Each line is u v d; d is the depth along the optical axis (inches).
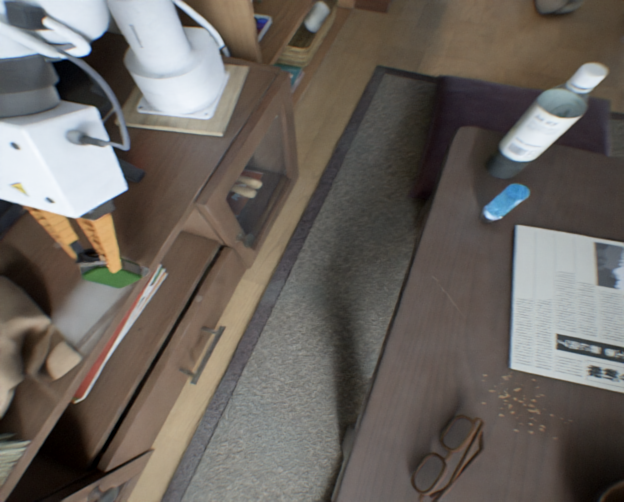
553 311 19.10
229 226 23.67
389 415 17.34
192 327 24.66
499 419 17.17
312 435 28.27
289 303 32.97
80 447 20.20
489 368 18.18
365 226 36.29
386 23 50.65
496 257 20.82
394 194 37.89
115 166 10.71
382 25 50.48
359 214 36.92
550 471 16.22
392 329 19.17
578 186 22.82
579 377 17.66
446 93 40.95
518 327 18.81
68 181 9.33
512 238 21.33
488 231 21.56
